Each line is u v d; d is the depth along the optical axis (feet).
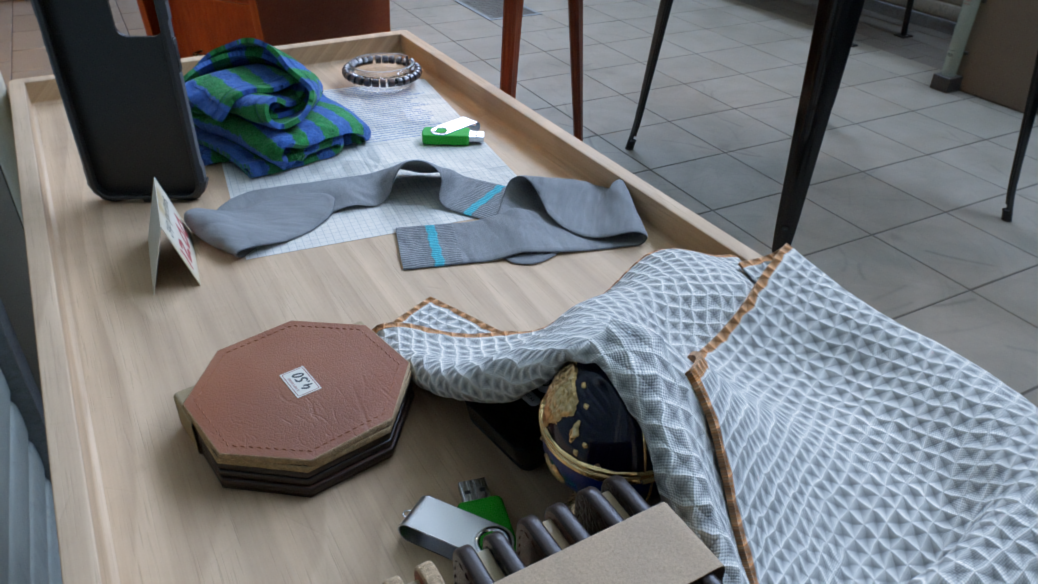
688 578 0.650
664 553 0.670
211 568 1.012
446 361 1.216
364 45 2.761
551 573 0.651
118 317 1.461
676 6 13.838
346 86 2.538
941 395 1.123
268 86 2.002
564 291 1.568
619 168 1.890
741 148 8.636
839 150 8.653
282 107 2.017
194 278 1.577
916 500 1.028
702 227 1.653
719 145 8.692
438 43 11.662
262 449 1.084
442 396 1.191
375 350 1.275
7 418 3.403
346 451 1.110
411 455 1.185
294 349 1.271
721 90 10.211
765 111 9.606
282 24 6.853
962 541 0.918
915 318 5.984
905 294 6.261
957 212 7.472
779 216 6.374
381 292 1.550
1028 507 0.919
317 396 1.178
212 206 1.834
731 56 11.452
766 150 8.604
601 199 1.844
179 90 1.700
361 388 1.196
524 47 11.591
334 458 1.101
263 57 2.075
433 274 1.610
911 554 0.981
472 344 1.386
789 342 1.256
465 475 1.154
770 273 1.328
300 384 1.198
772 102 9.878
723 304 1.271
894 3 13.443
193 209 1.689
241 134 1.963
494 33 12.168
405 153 2.107
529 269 1.634
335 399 1.173
